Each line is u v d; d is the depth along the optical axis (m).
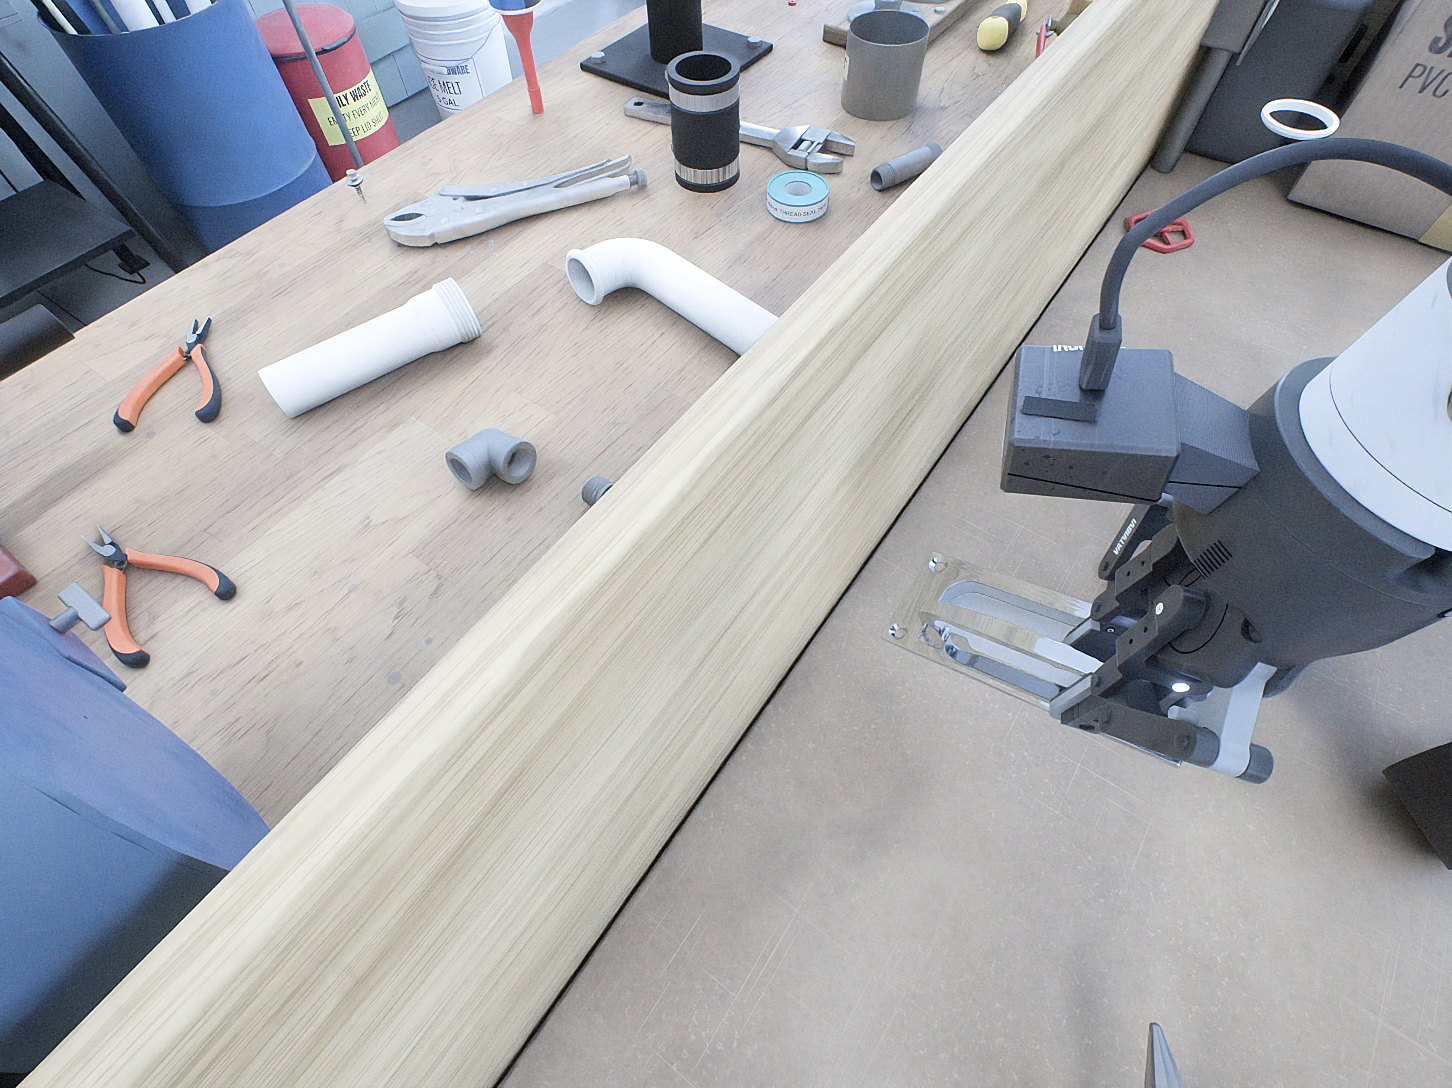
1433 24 0.570
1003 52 0.829
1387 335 0.171
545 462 0.508
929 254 0.273
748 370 0.213
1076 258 0.655
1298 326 0.612
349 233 0.661
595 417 0.530
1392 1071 0.336
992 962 0.363
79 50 1.587
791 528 0.300
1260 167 0.163
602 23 2.898
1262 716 0.429
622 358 0.564
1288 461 0.186
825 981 0.359
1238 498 0.201
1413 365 0.162
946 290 0.321
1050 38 0.845
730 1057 0.343
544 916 0.277
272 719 0.408
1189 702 0.318
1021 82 0.304
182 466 0.512
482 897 0.215
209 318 0.591
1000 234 0.355
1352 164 0.656
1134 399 0.198
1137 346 0.603
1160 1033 0.305
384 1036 0.204
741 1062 0.342
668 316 0.590
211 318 0.600
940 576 0.406
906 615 0.401
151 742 0.306
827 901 0.379
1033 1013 0.351
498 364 0.563
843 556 0.424
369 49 2.379
